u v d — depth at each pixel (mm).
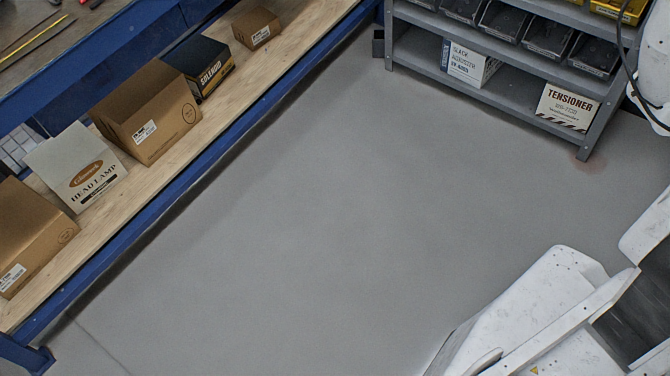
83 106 1423
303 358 1688
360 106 2241
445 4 1967
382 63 2368
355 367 1659
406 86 2281
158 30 1502
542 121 1992
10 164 2231
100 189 1834
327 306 1775
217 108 2033
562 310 1321
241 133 2009
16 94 1176
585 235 1835
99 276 1909
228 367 1693
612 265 1768
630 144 2022
